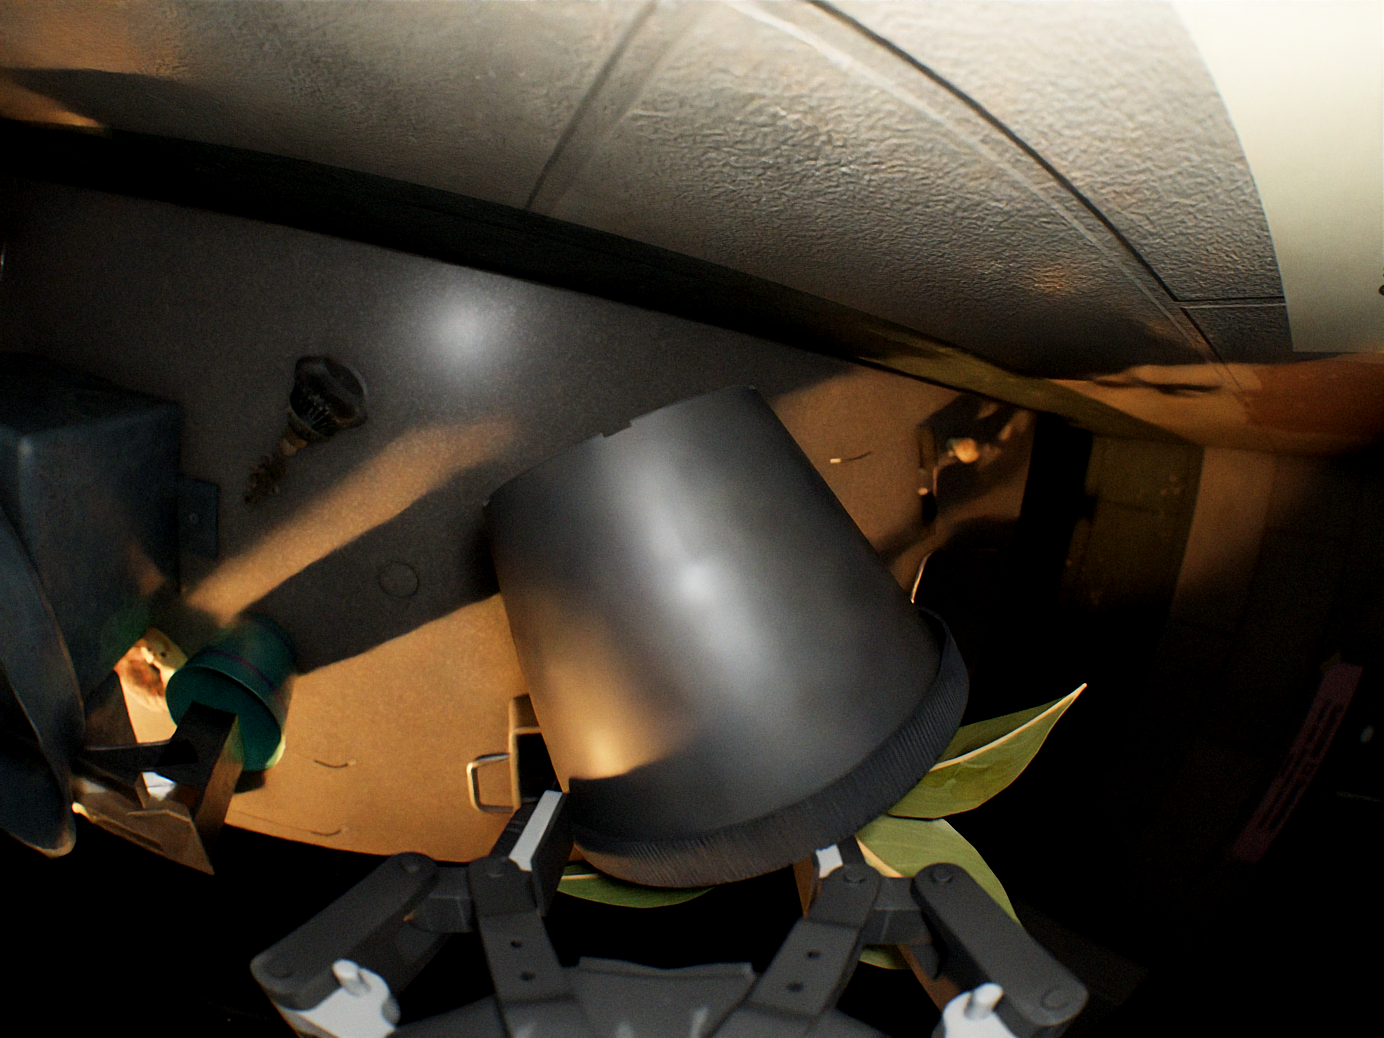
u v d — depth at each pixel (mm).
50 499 125
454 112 134
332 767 299
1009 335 267
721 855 89
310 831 280
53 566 120
